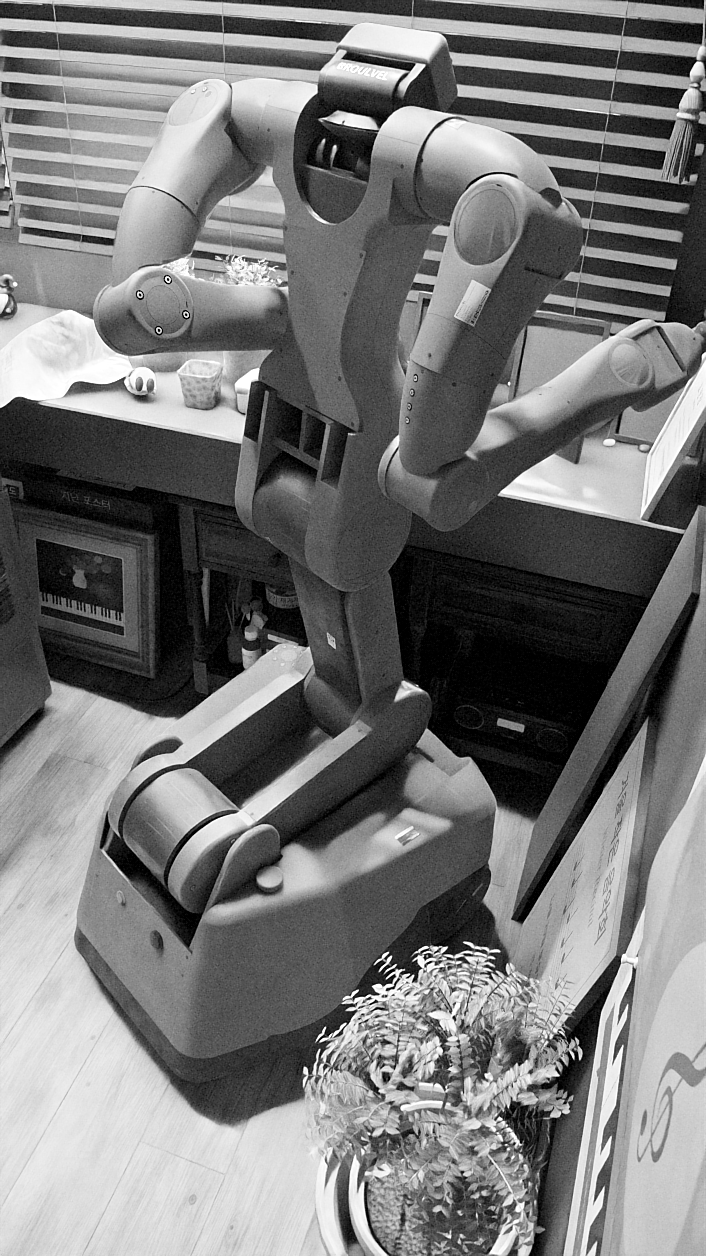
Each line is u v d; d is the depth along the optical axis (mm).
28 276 2073
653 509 1464
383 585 1333
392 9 1512
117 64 1692
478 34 1482
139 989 1460
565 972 1251
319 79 986
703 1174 388
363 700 1463
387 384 1109
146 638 2195
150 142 1766
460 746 1950
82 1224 1315
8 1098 1451
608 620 1642
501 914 1764
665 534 1474
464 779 1525
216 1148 1409
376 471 1142
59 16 1686
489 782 2027
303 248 1058
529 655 2020
